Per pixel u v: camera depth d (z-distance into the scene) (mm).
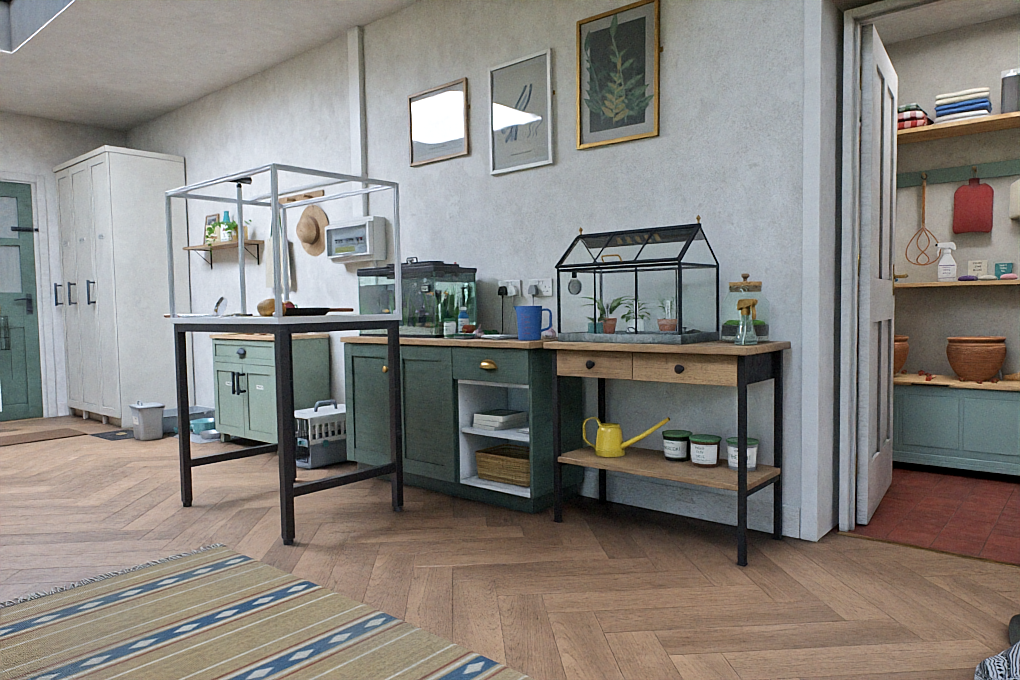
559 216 3376
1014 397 3417
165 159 5723
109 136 6530
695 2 2871
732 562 2467
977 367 3601
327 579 2374
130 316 5554
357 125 4285
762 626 1975
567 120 3316
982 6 3595
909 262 4086
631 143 3099
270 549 2681
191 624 2038
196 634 1975
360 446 3794
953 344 3681
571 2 3266
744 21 2743
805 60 2588
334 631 1979
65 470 4091
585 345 2772
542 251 3455
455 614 2086
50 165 6176
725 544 2649
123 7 3939
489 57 3613
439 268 3452
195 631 1993
